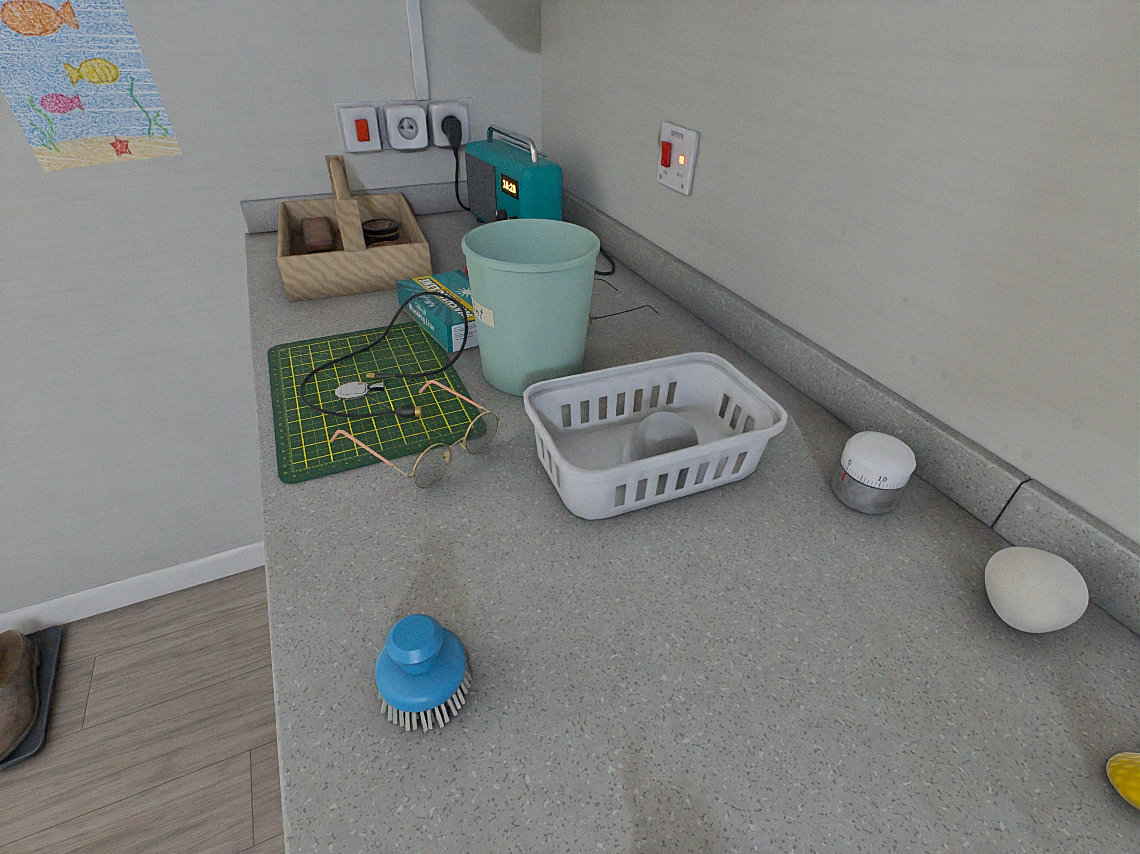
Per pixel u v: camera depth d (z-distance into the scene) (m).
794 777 0.369
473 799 0.354
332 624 0.449
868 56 0.565
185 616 1.481
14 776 1.170
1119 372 0.444
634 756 0.377
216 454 1.386
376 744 0.378
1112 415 0.454
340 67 1.063
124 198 1.035
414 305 0.828
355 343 0.794
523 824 0.344
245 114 1.042
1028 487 0.507
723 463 0.612
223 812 1.132
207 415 1.323
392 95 1.124
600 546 0.519
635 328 0.858
